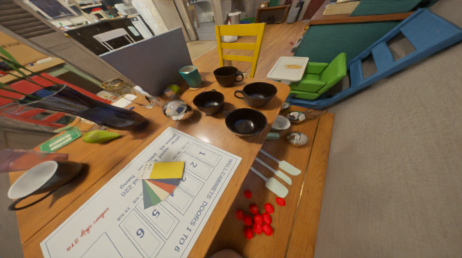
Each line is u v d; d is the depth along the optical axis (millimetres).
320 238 318
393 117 318
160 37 318
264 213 363
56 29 1033
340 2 526
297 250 316
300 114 513
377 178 275
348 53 623
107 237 196
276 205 385
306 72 730
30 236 214
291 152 493
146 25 3155
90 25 3508
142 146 315
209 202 209
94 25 3586
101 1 3600
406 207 210
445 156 202
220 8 2384
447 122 222
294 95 663
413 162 234
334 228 300
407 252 184
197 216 198
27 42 859
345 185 336
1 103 492
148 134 341
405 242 191
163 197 222
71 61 1178
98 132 319
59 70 869
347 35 559
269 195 405
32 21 932
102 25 3714
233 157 258
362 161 330
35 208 246
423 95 282
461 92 226
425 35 330
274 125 589
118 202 230
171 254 173
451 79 251
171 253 174
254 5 3364
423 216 189
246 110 271
